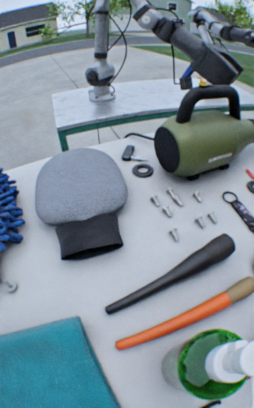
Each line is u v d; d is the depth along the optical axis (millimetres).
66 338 195
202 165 361
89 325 234
